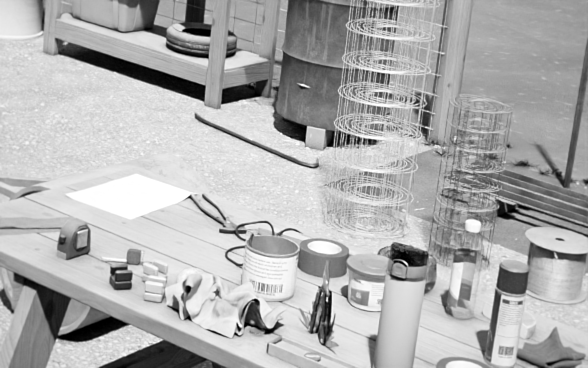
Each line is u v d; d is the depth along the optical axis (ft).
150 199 11.984
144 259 10.683
